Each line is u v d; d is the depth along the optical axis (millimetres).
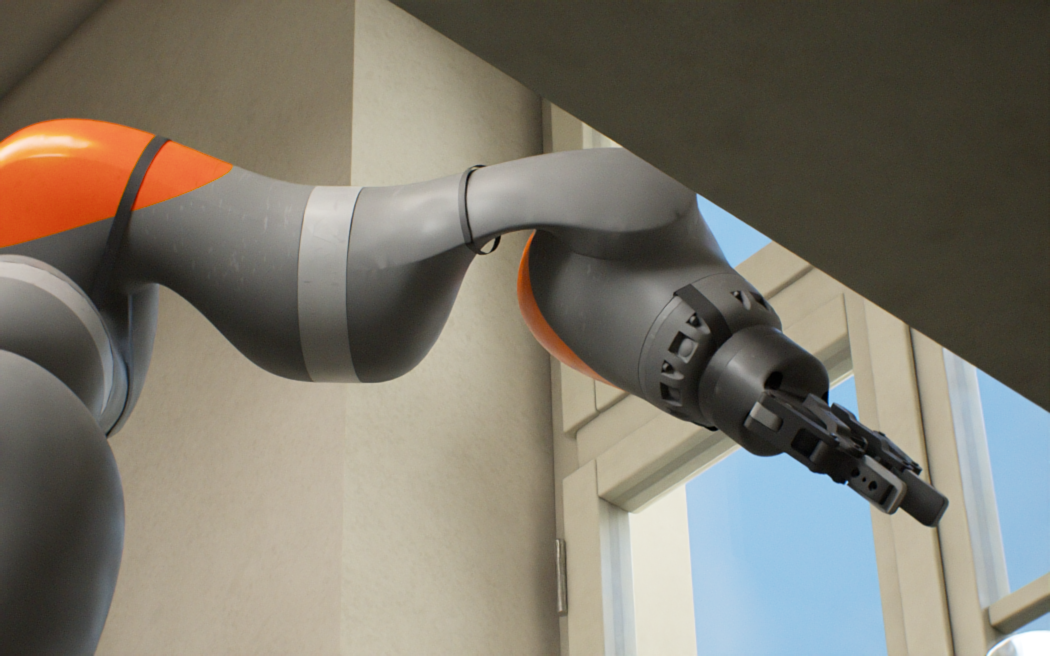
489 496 3294
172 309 3631
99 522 1540
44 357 1732
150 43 4044
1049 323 367
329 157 3477
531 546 3303
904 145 340
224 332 1944
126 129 1958
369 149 3467
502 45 325
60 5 4244
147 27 4077
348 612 3027
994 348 370
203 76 3859
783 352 1814
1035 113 336
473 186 1897
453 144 3598
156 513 3431
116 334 1940
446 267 1895
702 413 1849
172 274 1925
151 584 3365
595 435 3347
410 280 1893
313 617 3056
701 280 1855
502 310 3495
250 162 3638
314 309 1903
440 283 1901
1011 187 346
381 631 3048
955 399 2888
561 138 3667
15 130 4296
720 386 1820
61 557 1506
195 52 3912
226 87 3788
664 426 3230
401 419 3251
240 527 3260
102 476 1556
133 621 3360
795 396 1815
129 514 3483
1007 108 335
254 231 1912
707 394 1831
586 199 1864
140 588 3381
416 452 3241
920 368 2932
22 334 1726
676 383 1842
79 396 1753
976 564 2755
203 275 1916
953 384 2901
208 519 3325
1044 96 334
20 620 1473
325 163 3479
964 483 2817
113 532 1556
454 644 3121
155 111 3931
